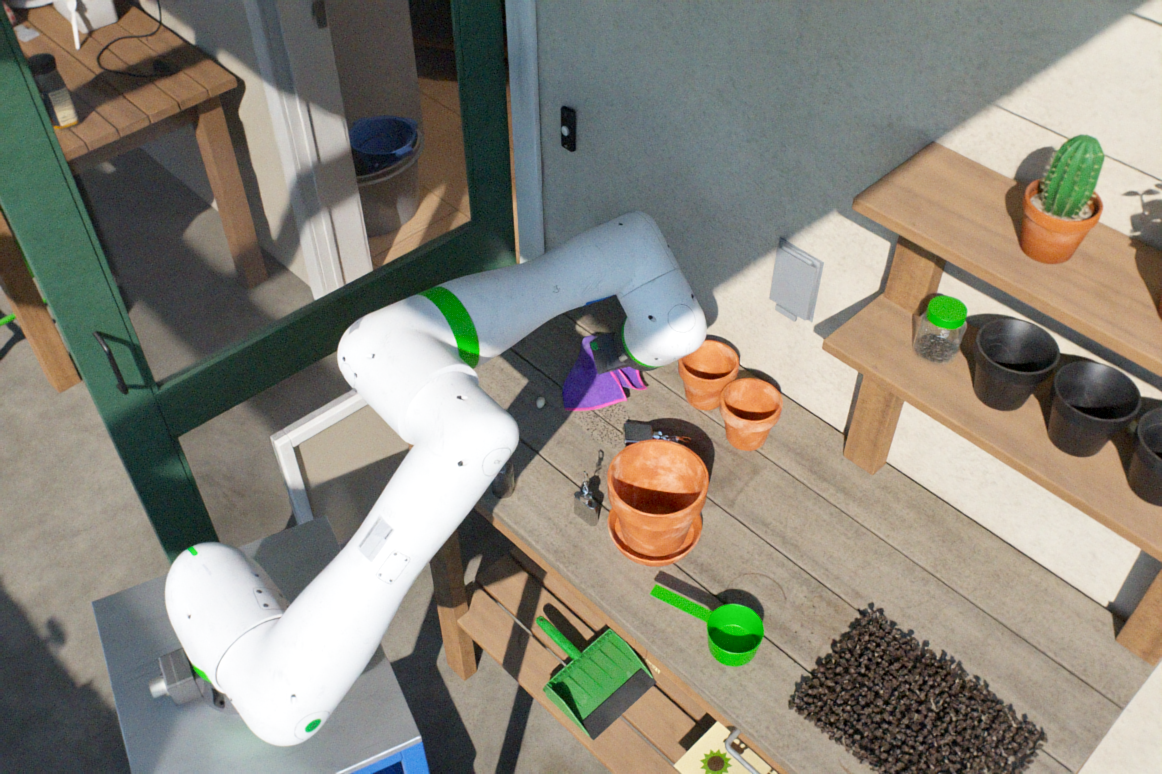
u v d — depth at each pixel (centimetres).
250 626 144.8
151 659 169.9
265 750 160.0
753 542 188.0
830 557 185.9
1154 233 141.6
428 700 266.5
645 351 173.2
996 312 165.9
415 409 139.7
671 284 168.2
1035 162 148.8
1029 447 152.4
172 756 159.4
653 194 210.4
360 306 231.5
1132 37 131.1
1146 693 184.2
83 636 278.4
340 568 140.1
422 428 139.0
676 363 216.4
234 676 142.9
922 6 148.7
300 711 140.4
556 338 221.1
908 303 170.0
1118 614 180.5
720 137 189.5
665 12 183.6
